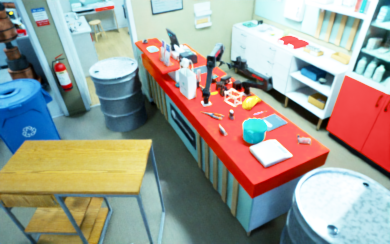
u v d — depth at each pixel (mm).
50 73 3634
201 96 2491
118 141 2035
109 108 3474
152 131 3673
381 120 2642
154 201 2742
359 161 3031
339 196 1702
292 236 1785
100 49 6271
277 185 1894
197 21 4176
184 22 4099
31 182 1748
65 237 2200
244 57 4366
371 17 2433
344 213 1605
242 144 2056
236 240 2363
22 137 3080
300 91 3782
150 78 3545
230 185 2178
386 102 2543
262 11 4292
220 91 2630
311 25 3518
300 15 3552
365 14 2630
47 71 3603
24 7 3115
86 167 1831
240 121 2291
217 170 2329
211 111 2434
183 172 3039
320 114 3324
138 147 1967
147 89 4038
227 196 2321
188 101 2591
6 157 3405
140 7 3691
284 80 3661
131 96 3437
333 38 3283
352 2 2812
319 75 3316
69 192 1683
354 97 2834
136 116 3651
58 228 2027
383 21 2449
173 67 2800
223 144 2068
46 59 3528
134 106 3549
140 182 1704
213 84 2834
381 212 1597
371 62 2744
